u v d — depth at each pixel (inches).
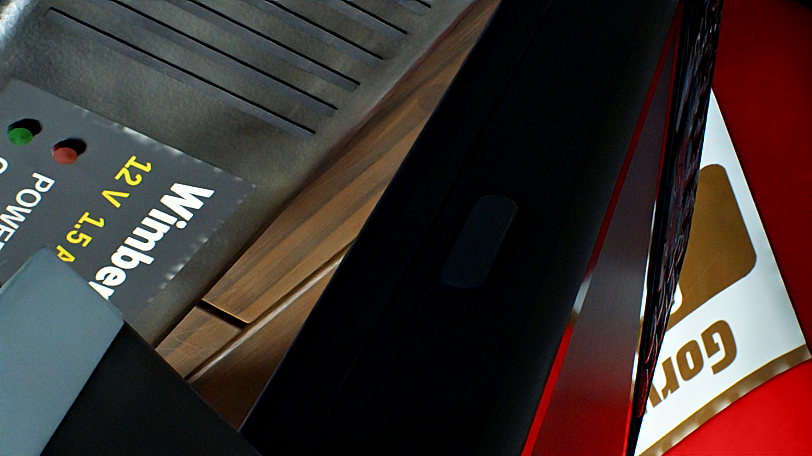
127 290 14.53
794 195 13.40
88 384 2.77
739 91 14.25
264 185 13.87
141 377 2.91
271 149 13.60
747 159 13.78
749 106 14.12
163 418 2.88
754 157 13.76
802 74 14.50
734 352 12.85
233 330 18.47
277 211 14.27
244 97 13.17
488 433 3.84
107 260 14.24
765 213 13.38
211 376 18.99
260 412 3.91
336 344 4.13
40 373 2.68
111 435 2.72
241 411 19.50
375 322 4.23
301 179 13.94
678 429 12.98
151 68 12.85
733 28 14.78
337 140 13.68
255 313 18.33
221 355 18.79
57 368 2.73
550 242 4.63
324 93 13.25
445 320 4.25
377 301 4.32
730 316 13.04
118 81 12.89
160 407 2.90
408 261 4.51
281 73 13.05
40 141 13.20
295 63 12.98
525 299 4.36
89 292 2.98
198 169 13.63
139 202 13.81
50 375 2.70
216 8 12.52
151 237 14.11
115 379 2.84
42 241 13.98
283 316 18.43
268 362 18.94
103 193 13.68
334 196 17.22
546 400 4.39
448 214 4.74
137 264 14.32
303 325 4.32
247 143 13.52
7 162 13.31
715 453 12.64
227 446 2.99
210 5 12.49
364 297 4.33
